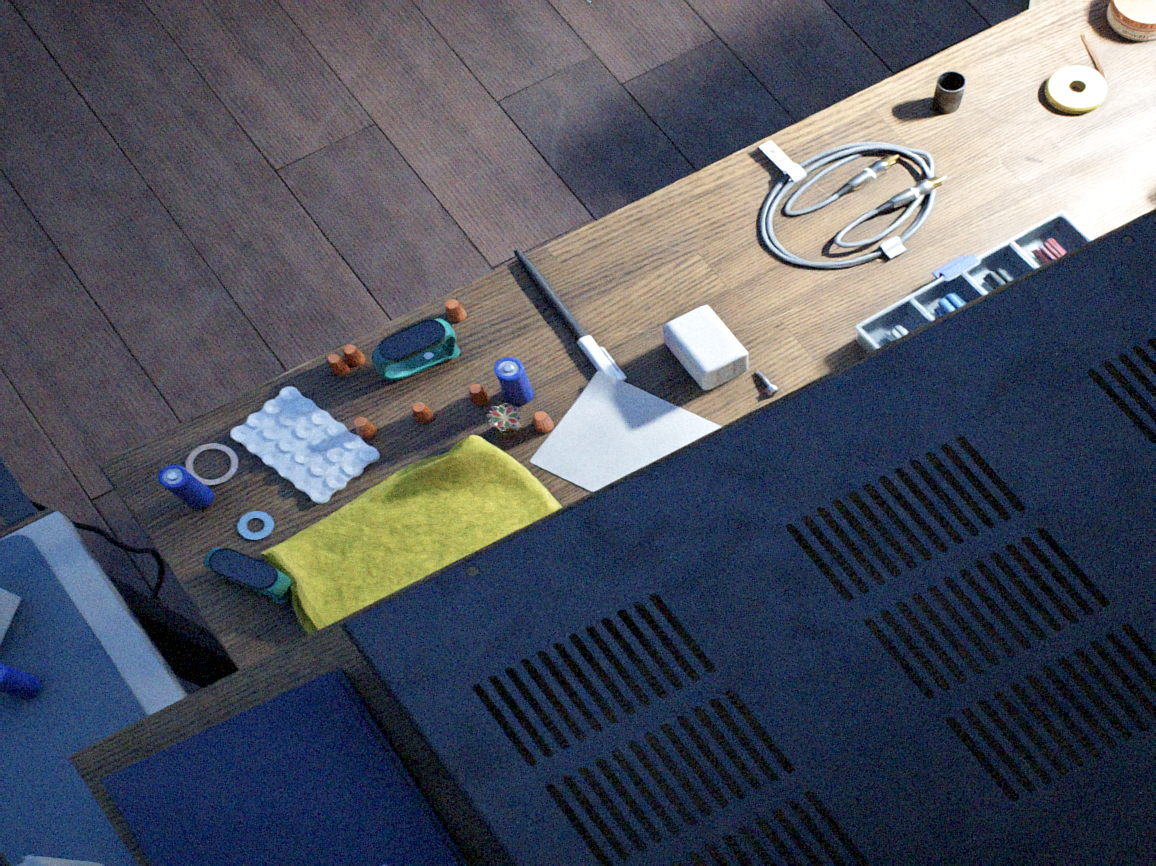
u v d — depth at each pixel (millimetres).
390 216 2222
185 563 1326
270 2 2333
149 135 2280
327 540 1316
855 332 1353
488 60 2286
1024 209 1377
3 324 2206
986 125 1402
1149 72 1408
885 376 792
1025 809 728
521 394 1324
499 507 1316
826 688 749
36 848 1262
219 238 2227
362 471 1340
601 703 816
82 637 1310
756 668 753
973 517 769
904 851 725
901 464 778
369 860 787
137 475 1351
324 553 1313
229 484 1344
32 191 2264
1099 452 774
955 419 783
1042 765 733
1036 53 1420
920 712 743
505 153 2241
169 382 2168
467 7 2313
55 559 1333
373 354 1323
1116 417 779
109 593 1322
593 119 2248
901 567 763
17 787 1277
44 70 2321
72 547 1335
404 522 1317
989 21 2259
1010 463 775
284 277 2204
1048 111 1403
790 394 859
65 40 2334
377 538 1314
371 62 2295
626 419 1340
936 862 723
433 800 806
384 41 2304
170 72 2309
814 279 1369
